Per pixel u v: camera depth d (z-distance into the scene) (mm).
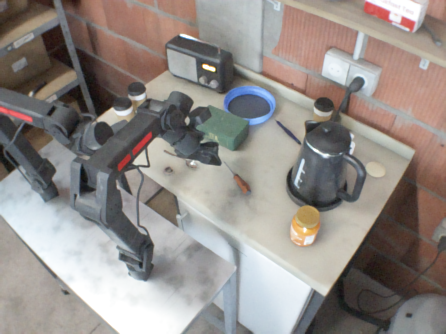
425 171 1228
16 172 1243
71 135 871
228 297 1142
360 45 1087
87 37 2203
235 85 1456
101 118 1352
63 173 1238
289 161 1203
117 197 705
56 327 1686
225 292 1126
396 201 1406
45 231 1090
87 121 877
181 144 933
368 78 1101
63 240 1071
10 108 849
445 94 1015
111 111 1375
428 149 1168
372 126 1273
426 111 1093
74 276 996
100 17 1971
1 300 1760
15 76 1998
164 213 1771
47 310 1742
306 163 995
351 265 1737
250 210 1087
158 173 1181
